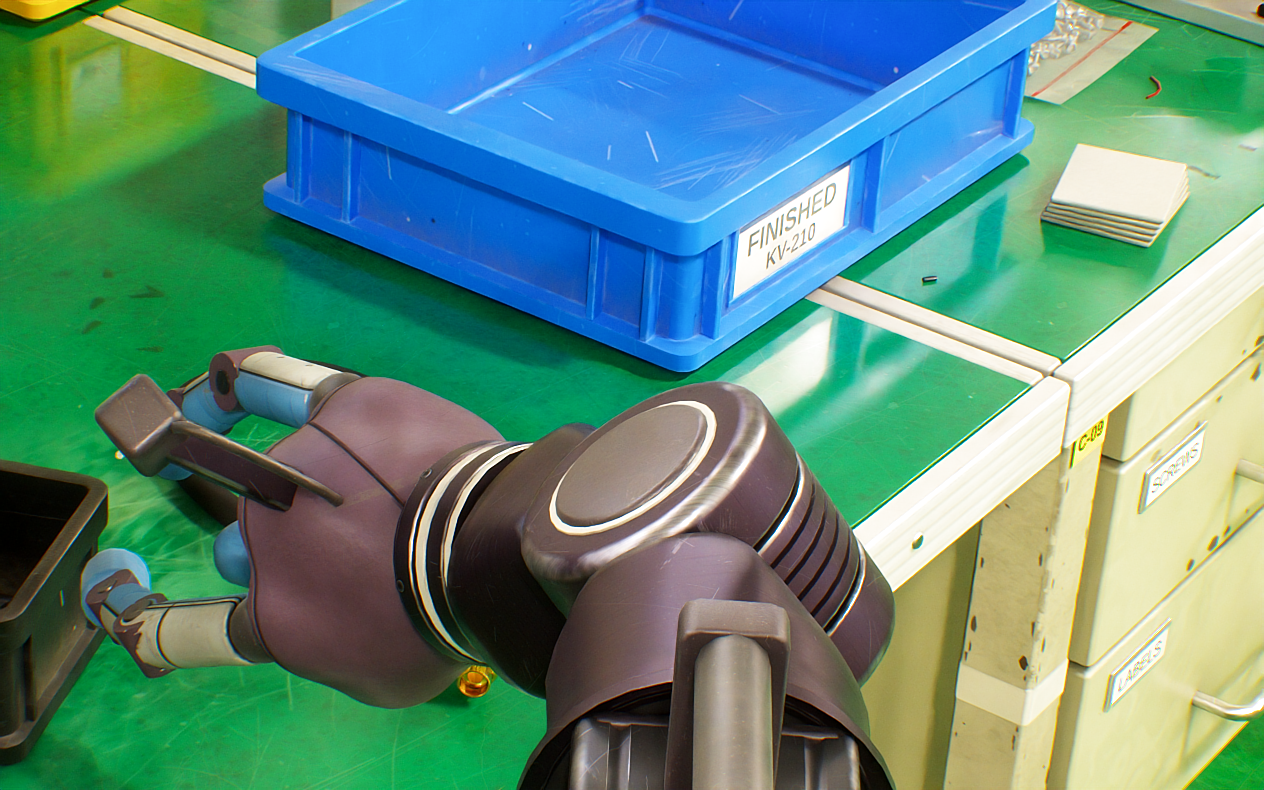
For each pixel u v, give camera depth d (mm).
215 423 965
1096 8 1643
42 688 1060
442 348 1302
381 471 867
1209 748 1843
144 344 1288
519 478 821
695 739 619
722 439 766
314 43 1366
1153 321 1364
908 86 1367
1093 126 1522
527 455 830
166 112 1469
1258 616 1834
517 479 821
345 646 874
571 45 1536
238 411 956
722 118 1484
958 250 1405
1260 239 1441
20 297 1314
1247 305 1635
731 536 744
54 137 1440
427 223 1343
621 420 803
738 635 639
